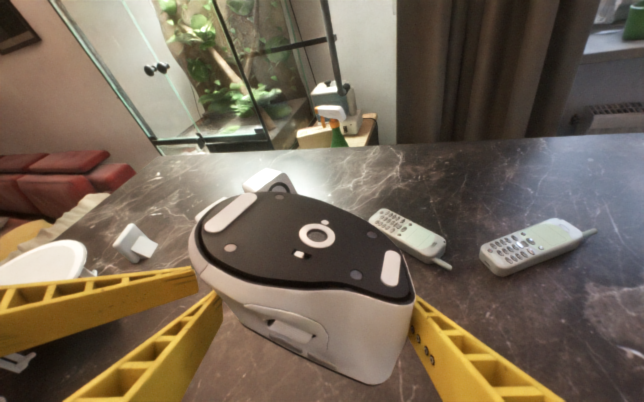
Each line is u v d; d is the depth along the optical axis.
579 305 0.326
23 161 1.933
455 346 0.089
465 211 0.473
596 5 0.569
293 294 0.103
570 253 0.374
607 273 0.344
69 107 1.908
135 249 0.577
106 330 0.470
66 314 0.117
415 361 0.324
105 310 0.124
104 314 0.125
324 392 0.323
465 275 0.388
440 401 0.290
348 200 0.571
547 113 0.731
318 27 1.029
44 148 2.470
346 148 0.731
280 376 0.347
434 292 0.380
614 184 0.440
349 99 0.985
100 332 0.470
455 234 0.443
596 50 0.717
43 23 1.457
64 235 0.751
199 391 0.358
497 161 0.549
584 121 0.897
